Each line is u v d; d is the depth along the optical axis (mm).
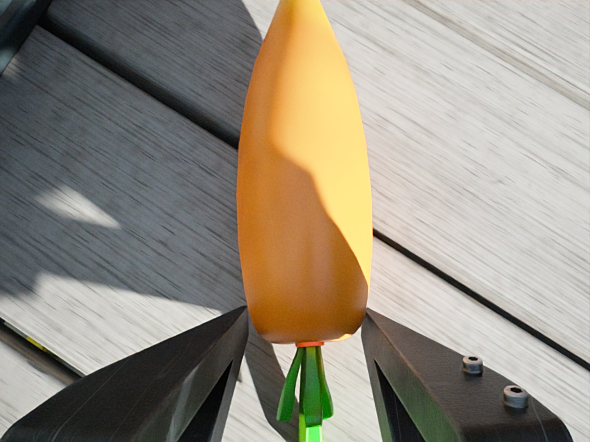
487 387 88
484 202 168
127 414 73
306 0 140
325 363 148
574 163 176
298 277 116
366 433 144
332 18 182
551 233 168
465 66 182
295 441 142
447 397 84
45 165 156
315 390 125
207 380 102
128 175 158
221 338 112
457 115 176
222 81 171
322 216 118
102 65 169
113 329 145
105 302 147
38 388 139
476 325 156
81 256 150
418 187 167
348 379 148
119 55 170
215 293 151
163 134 163
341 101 129
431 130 174
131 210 155
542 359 156
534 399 84
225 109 168
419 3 192
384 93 176
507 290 161
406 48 182
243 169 128
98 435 67
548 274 164
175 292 150
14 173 154
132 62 169
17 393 138
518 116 179
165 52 171
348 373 148
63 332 143
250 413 143
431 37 184
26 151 157
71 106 162
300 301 117
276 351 148
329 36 137
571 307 161
